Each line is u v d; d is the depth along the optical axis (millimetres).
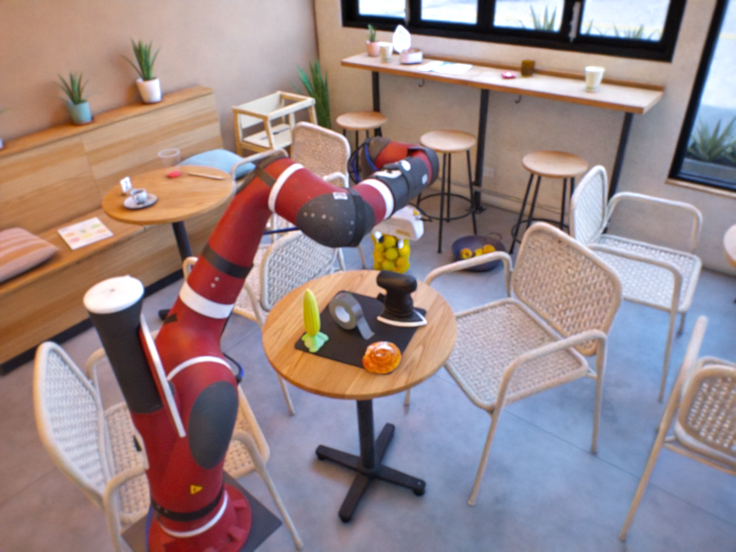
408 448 2211
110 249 2870
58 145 2892
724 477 2035
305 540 1906
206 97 3491
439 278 3201
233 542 1103
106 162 3125
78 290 2806
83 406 1692
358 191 1029
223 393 968
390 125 4193
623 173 3236
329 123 4206
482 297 3031
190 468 948
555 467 2107
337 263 3383
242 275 1072
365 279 1902
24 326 2650
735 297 2932
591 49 3052
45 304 2695
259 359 2689
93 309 774
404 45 3788
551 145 3442
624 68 2971
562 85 3036
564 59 3151
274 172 1000
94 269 2837
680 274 2041
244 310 2270
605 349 1798
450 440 2235
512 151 3635
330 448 2170
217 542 1085
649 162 3113
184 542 1051
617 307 1758
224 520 1090
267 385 2539
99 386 2579
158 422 907
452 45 3558
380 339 1631
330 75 4346
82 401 1699
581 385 2454
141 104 3260
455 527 1922
